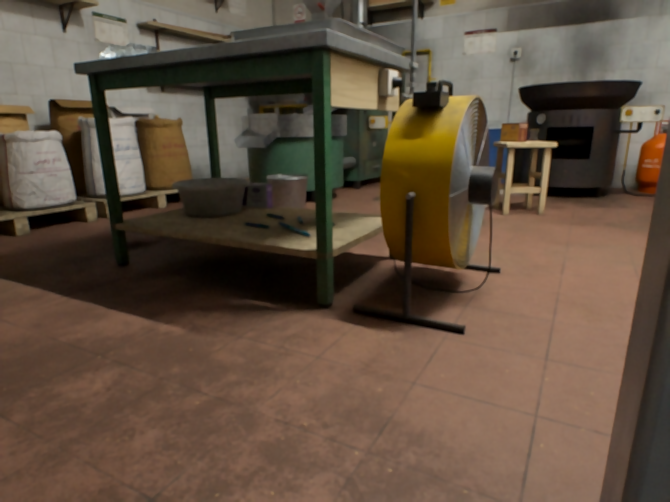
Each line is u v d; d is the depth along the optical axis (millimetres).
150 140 3262
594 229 2424
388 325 1282
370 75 1469
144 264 1901
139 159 3135
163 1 3922
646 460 96
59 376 1038
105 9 3475
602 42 3799
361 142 4059
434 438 814
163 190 3345
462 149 1248
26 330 1282
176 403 929
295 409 903
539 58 4050
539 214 2830
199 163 4516
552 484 706
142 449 796
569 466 742
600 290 1530
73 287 1632
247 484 714
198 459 770
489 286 1583
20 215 2453
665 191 101
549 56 4009
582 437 811
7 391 980
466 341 1180
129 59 1517
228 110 4787
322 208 1323
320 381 1002
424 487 703
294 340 1199
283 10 5166
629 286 1564
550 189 3965
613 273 1703
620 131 3287
